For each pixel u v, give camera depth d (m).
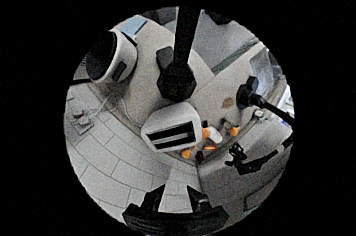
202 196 0.071
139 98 0.345
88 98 0.176
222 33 0.494
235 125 0.483
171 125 0.225
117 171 0.170
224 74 0.294
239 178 0.287
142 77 0.289
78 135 0.088
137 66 0.253
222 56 0.798
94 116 0.193
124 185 0.150
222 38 0.569
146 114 0.397
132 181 0.189
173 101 0.362
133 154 0.291
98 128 0.193
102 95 0.276
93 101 0.207
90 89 0.197
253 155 0.307
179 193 0.291
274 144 0.189
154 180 0.270
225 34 0.493
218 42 0.640
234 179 0.311
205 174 0.527
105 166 0.140
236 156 0.280
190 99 0.370
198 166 0.651
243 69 0.259
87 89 0.173
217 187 0.357
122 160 0.222
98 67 0.130
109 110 0.297
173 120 0.217
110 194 0.083
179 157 0.565
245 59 0.216
